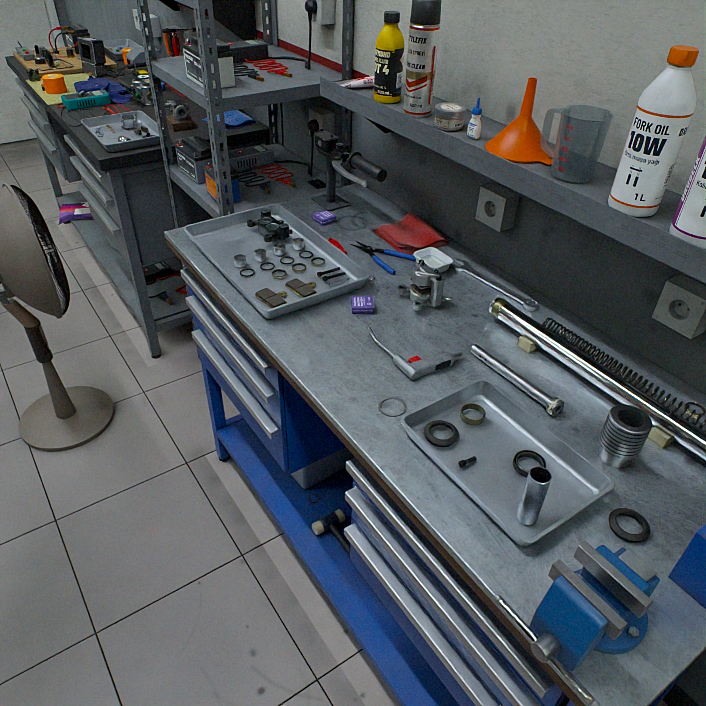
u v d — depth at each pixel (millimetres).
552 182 1079
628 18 1068
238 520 1994
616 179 1015
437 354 1225
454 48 1426
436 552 992
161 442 2253
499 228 1440
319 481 1907
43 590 1786
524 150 1193
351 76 1783
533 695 907
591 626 701
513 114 1348
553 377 1214
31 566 1845
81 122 2219
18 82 2990
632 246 990
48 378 2177
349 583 1645
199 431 2301
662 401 1167
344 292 1421
